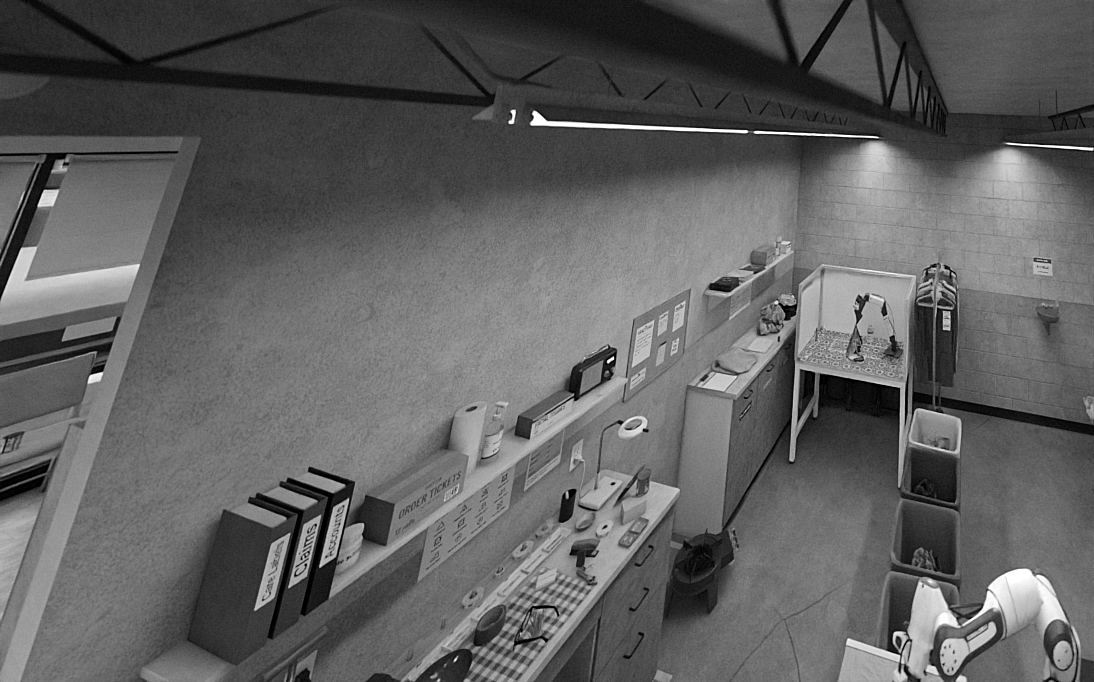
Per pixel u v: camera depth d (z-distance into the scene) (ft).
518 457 6.226
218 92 4.101
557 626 5.806
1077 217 16.255
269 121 4.404
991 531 10.991
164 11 3.822
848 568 9.874
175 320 3.876
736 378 11.486
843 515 11.243
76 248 11.325
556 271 7.541
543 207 7.305
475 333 6.279
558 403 7.019
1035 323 15.886
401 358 5.446
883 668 5.577
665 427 10.337
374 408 5.194
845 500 11.707
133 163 12.116
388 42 5.322
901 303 15.219
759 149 15.196
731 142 13.330
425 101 3.812
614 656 6.636
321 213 4.763
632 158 9.293
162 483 3.813
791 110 18.091
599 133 8.441
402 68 5.456
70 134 3.418
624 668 6.834
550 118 3.397
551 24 0.513
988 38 4.740
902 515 8.706
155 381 3.779
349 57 4.981
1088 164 16.523
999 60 5.979
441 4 0.406
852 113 2.000
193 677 3.659
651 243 9.867
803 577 9.625
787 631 8.569
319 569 4.232
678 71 0.791
